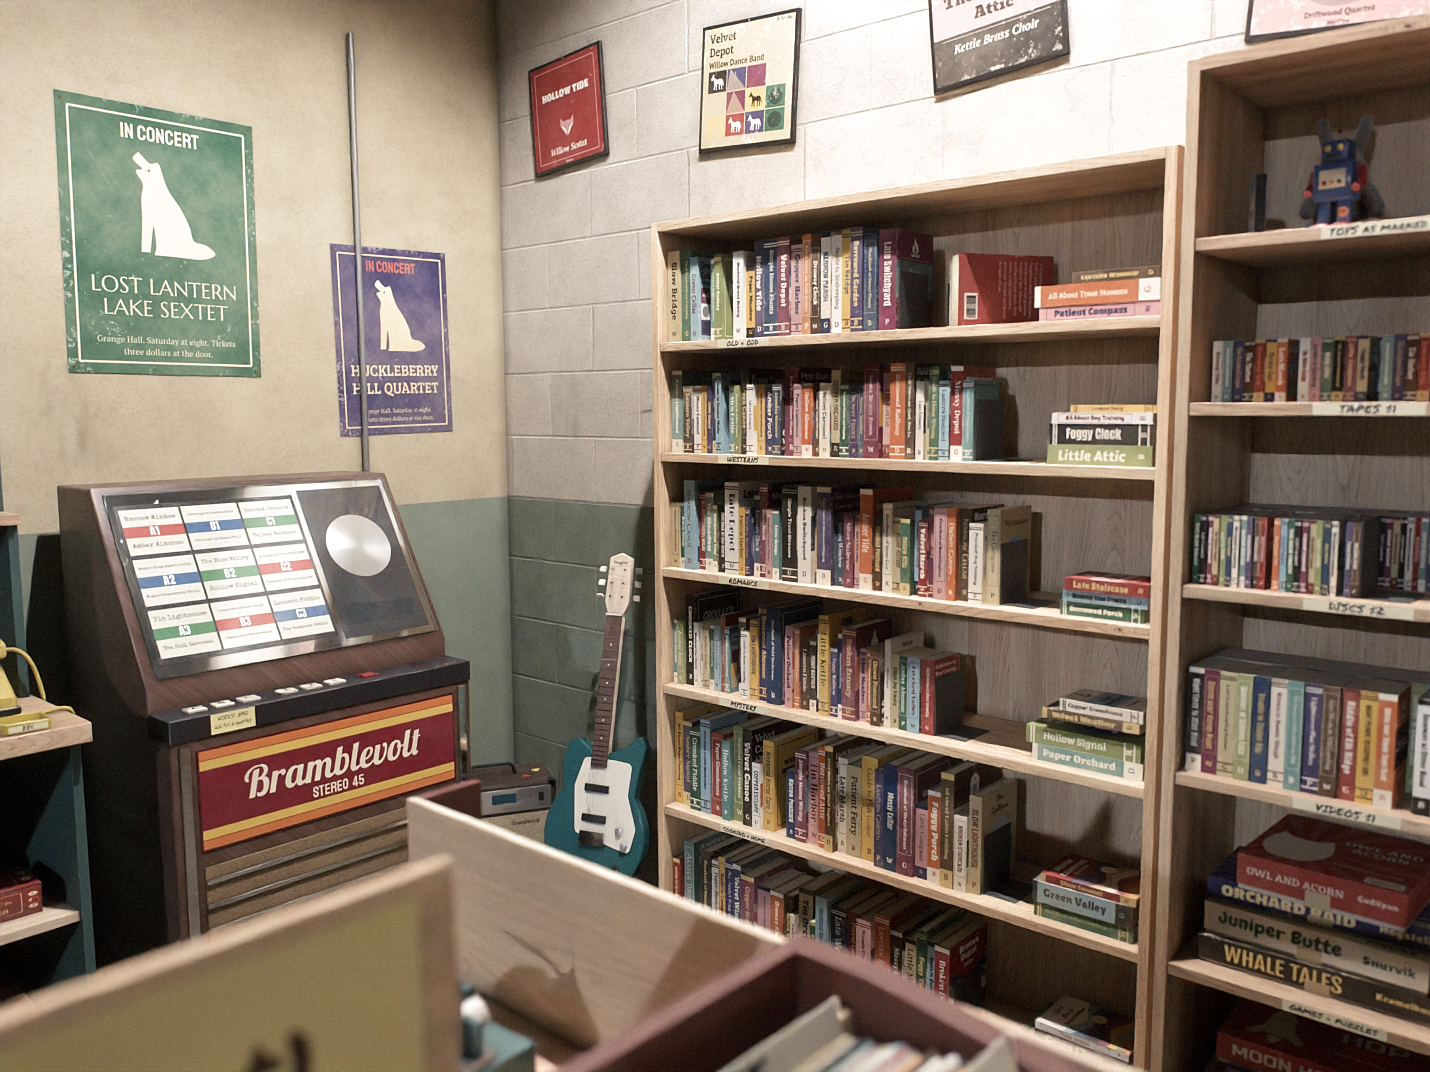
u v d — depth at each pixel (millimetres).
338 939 706
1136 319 2125
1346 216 1883
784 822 2902
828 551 2675
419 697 2908
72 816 2329
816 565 2718
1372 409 1810
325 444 3375
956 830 2507
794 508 2725
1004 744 2480
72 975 2411
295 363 3288
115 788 2664
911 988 1000
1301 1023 2127
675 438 2983
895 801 2603
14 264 2737
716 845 3086
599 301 3512
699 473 3085
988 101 2611
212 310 3097
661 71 3264
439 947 764
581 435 3617
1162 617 2141
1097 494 2491
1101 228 2435
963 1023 958
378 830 2832
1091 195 2433
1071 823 2596
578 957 1325
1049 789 2625
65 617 2875
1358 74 1963
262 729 2598
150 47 2934
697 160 3203
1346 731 1904
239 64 3109
